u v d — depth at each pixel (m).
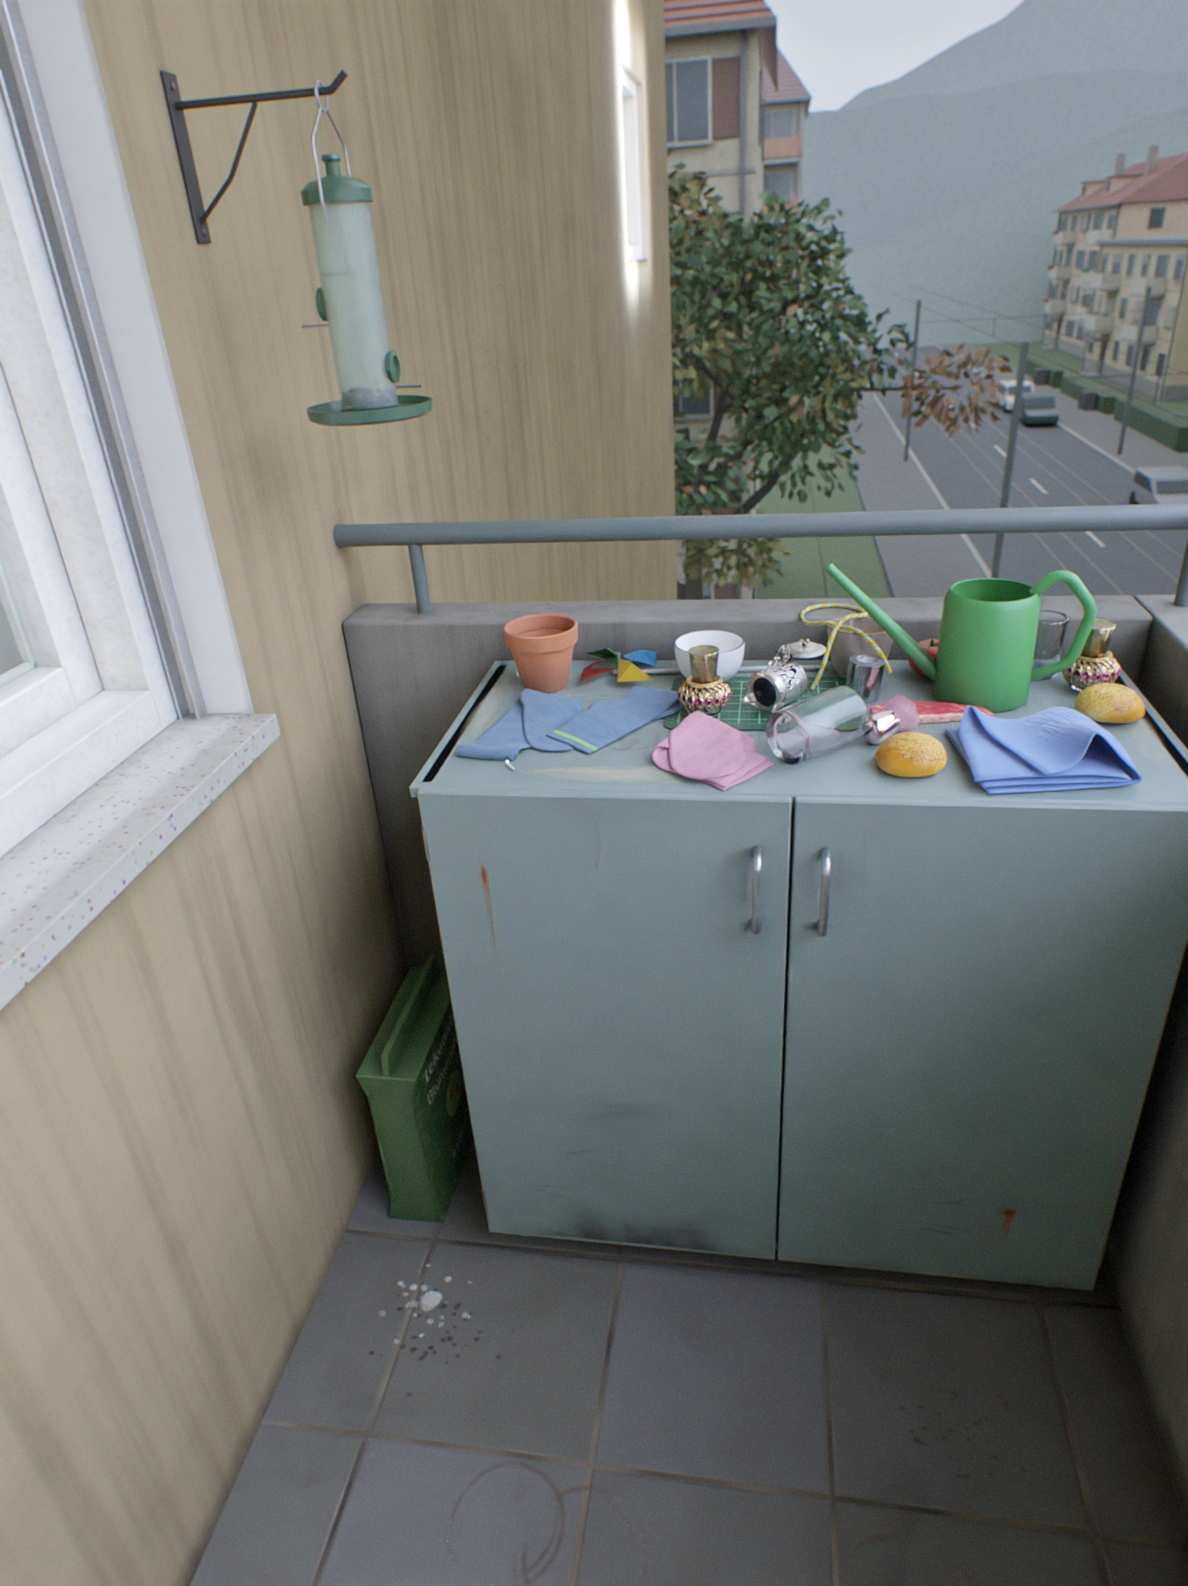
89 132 0.993
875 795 1.081
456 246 2.053
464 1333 1.440
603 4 3.667
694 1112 1.329
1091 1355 1.357
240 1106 1.274
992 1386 1.329
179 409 1.112
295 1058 1.421
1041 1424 1.283
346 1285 1.520
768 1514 1.211
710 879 1.151
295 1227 1.433
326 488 1.479
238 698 1.279
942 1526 1.189
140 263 1.045
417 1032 1.551
